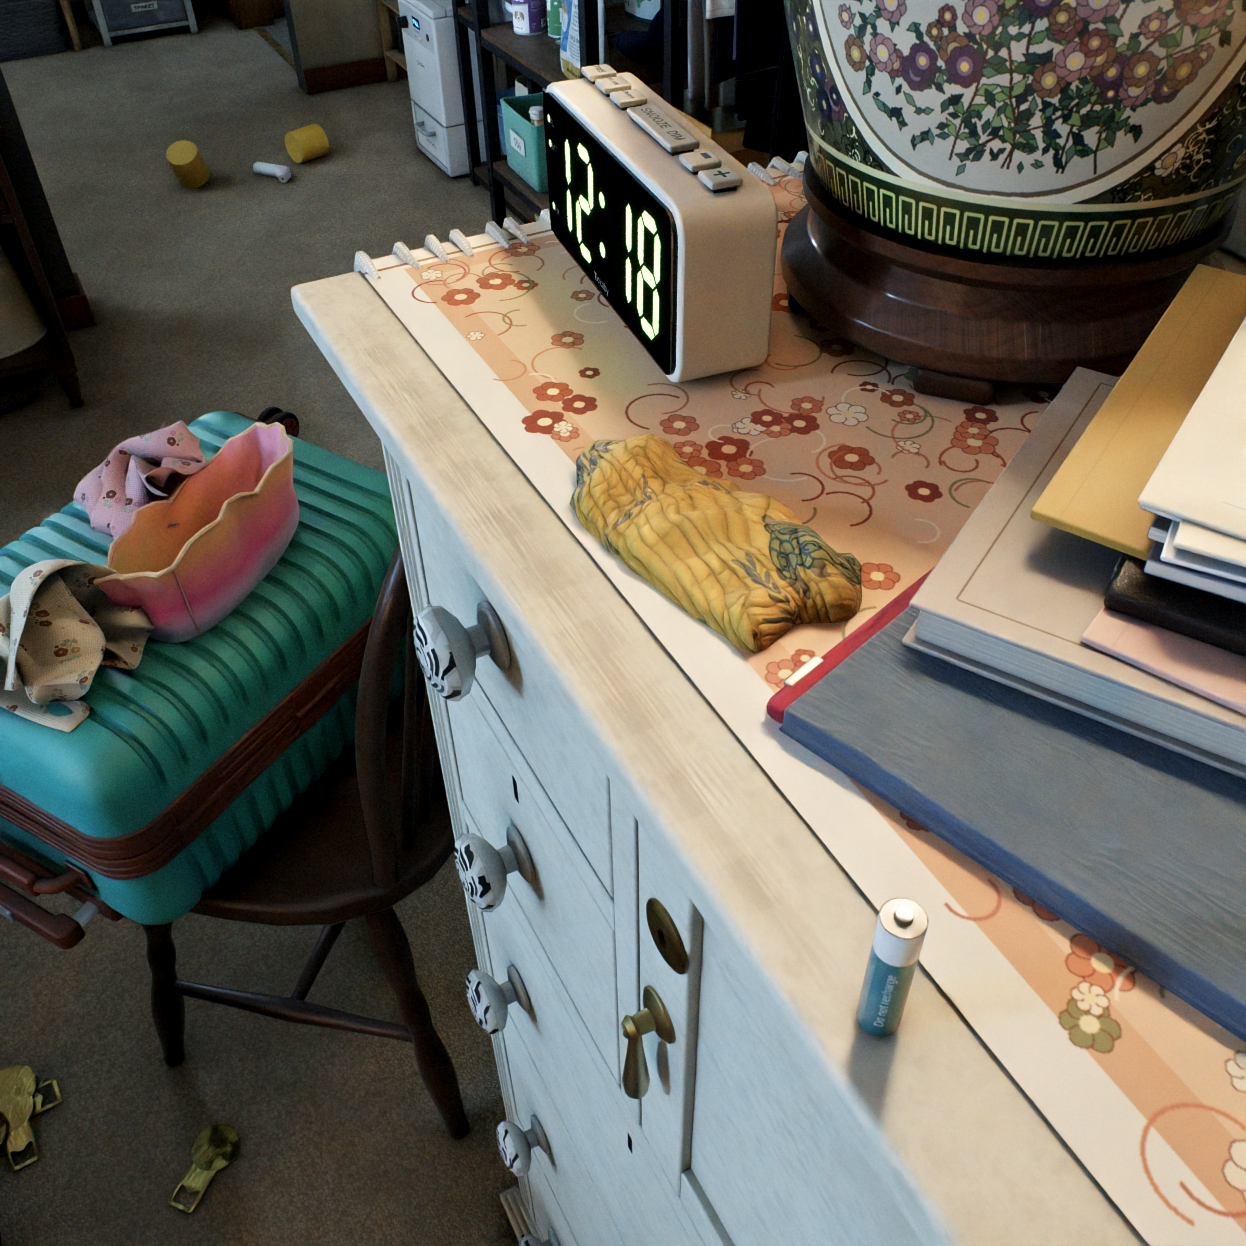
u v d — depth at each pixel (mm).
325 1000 1535
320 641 1157
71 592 1016
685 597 392
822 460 459
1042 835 310
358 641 1206
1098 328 464
